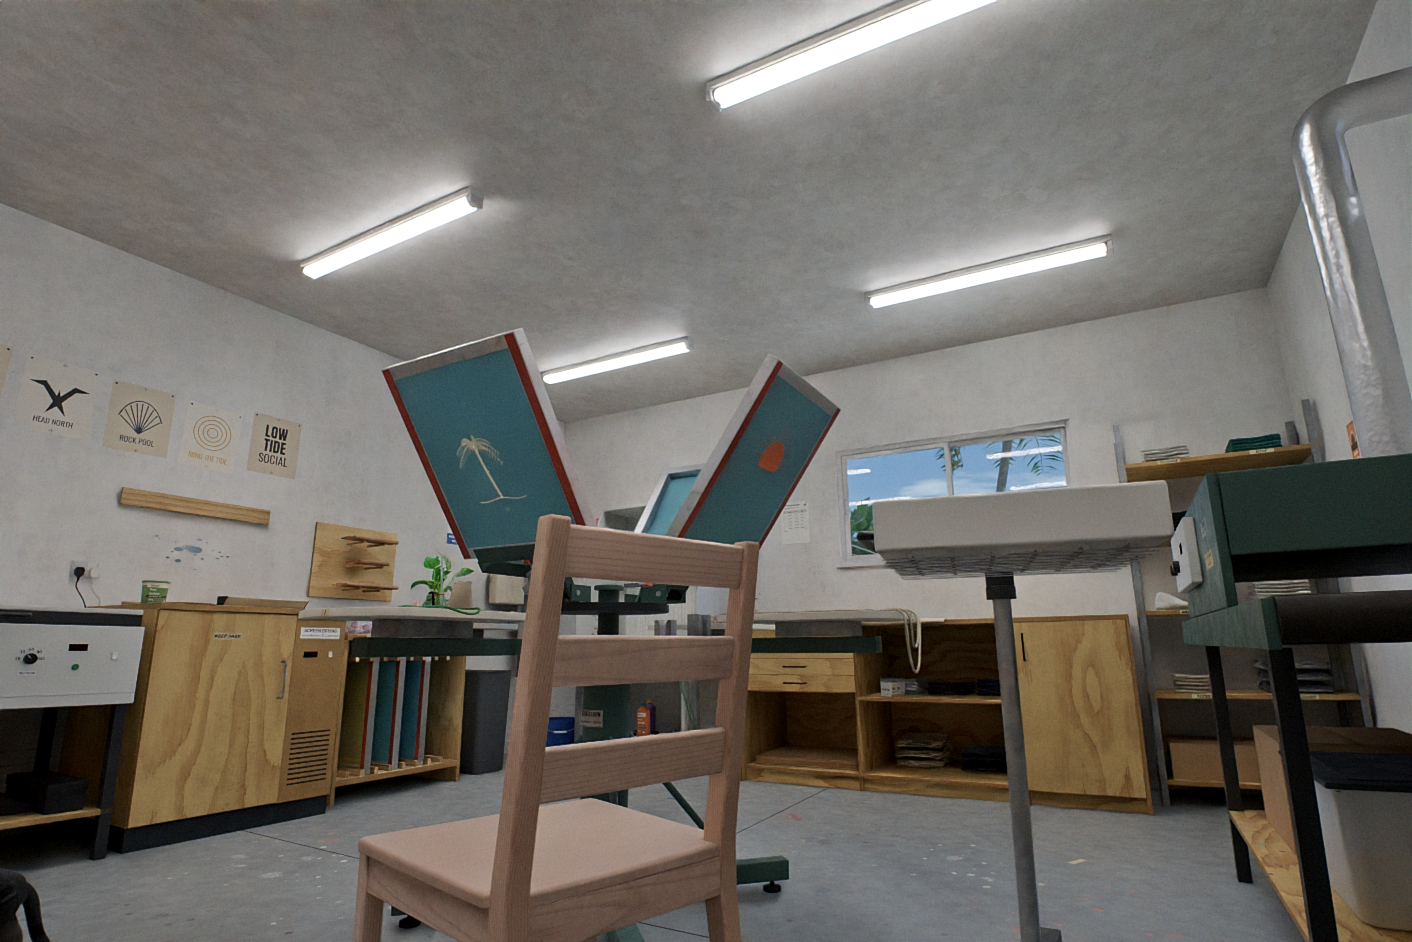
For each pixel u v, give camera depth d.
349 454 4.487
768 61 2.386
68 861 2.533
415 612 1.482
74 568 3.181
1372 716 3.108
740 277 3.860
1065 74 2.464
